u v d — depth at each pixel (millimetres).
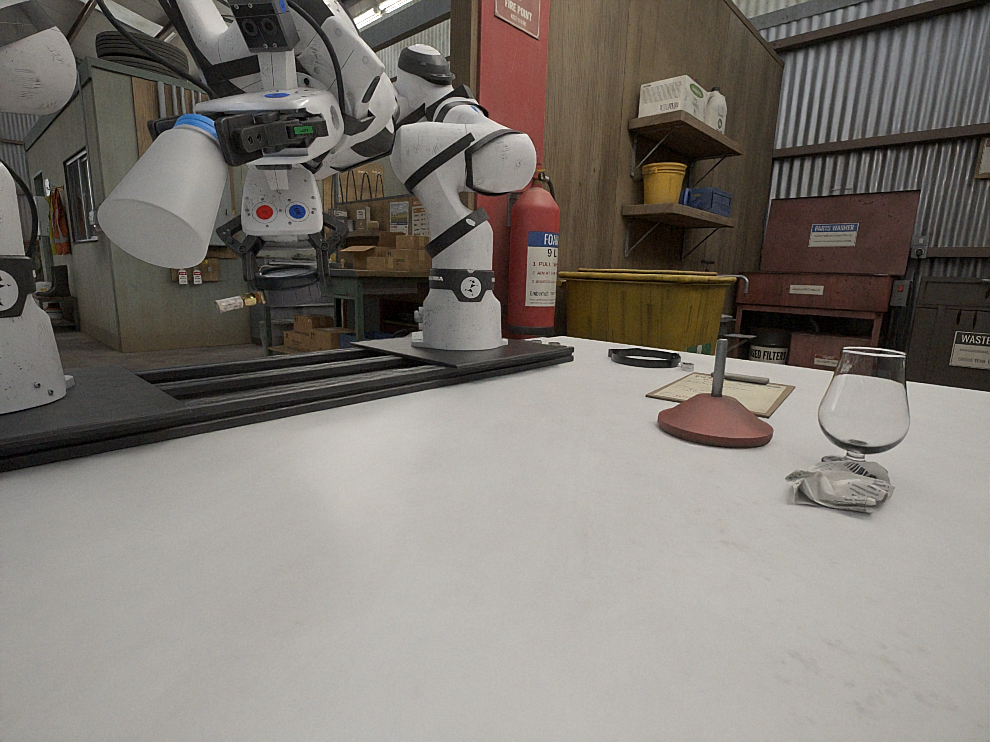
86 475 419
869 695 220
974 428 636
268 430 546
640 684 223
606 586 292
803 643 251
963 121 3396
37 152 6879
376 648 239
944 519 388
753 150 3757
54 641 237
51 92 504
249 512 365
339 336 3683
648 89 2407
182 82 4837
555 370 929
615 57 2294
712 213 2695
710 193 2731
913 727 205
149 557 306
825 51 3872
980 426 646
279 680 219
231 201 5305
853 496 391
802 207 3973
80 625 248
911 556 334
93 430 460
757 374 950
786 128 4097
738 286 3770
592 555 323
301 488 407
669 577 302
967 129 3317
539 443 531
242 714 202
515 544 333
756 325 4209
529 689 218
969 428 635
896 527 373
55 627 246
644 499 406
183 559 305
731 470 473
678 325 1815
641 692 218
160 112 4701
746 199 3804
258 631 248
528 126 1913
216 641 240
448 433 554
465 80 1712
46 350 509
